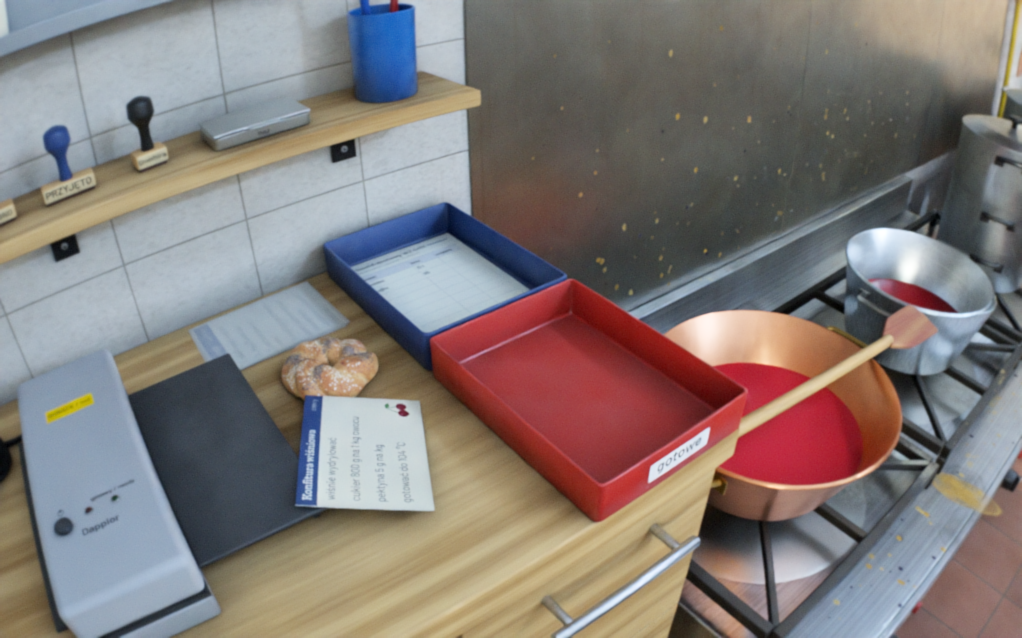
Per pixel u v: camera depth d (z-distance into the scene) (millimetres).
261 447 569
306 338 741
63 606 374
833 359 1067
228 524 500
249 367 706
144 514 447
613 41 960
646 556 678
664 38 1017
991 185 1315
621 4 935
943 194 2186
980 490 1015
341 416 619
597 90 988
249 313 781
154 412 602
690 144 1172
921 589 878
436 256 868
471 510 556
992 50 1999
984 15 1830
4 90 516
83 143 599
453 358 643
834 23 1283
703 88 1126
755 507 896
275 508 515
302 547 522
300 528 537
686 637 913
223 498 521
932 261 1306
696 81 1107
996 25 1944
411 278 828
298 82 721
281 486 534
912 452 1034
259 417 600
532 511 555
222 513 509
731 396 618
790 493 833
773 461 951
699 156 1202
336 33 719
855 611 859
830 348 1070
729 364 1130
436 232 919
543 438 558
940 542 938
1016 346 1254
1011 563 1486
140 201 559
